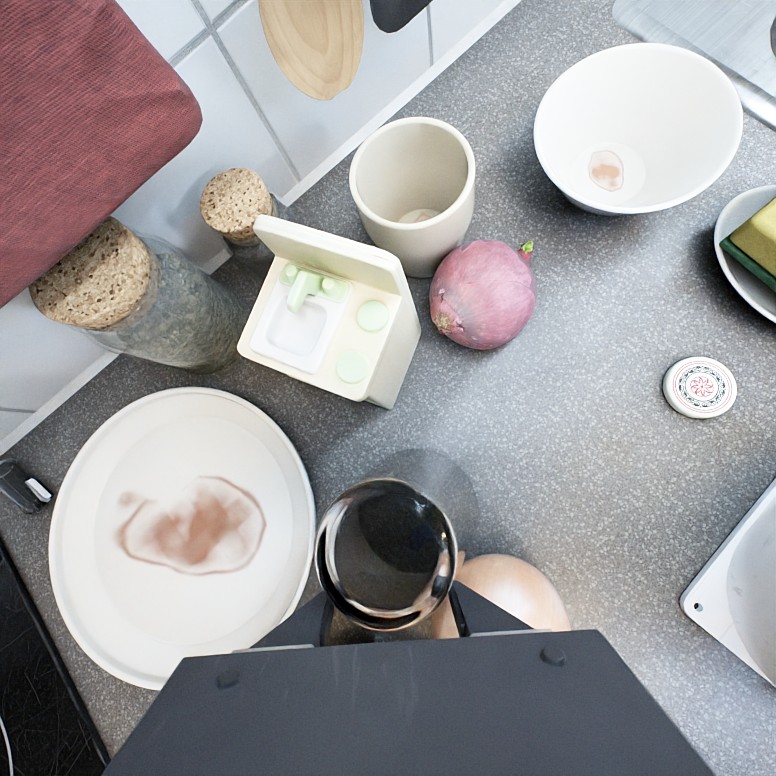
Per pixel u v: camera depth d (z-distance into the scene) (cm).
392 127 26.5
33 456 36.8
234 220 27.9
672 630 27.2
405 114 37.1
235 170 28.6
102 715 31.9
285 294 24.9
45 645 32.9
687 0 34.5
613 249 32.1
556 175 29.0
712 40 33.6
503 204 34.1
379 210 31.8
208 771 9.4
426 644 13.0
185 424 34.4
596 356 30.9
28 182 17.4
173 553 32.6
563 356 31.3
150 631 31.8
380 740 9.9
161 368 36.4
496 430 31.1
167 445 34.3
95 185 18.6
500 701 10.7
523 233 33.4
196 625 31.4
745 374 29.2
